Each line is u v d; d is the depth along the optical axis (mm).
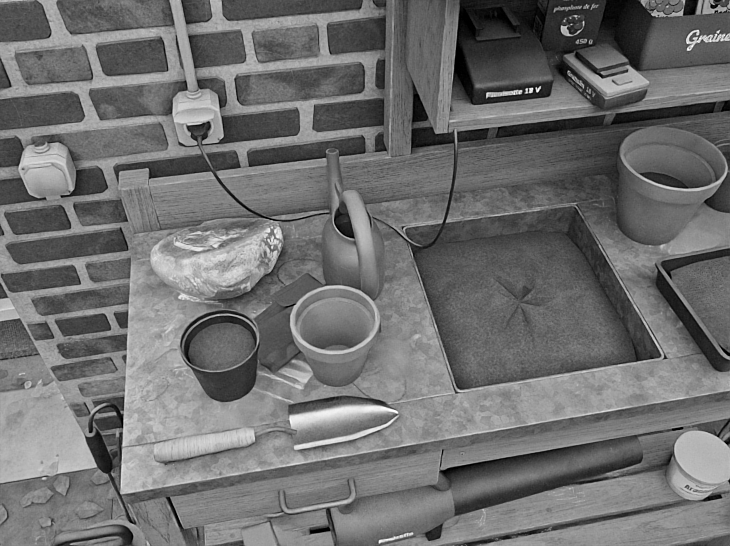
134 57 1107
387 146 1258
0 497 1843
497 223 1324
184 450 954
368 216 1133
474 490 1435
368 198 1321
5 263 1355
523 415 1020
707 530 1567
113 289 1450
